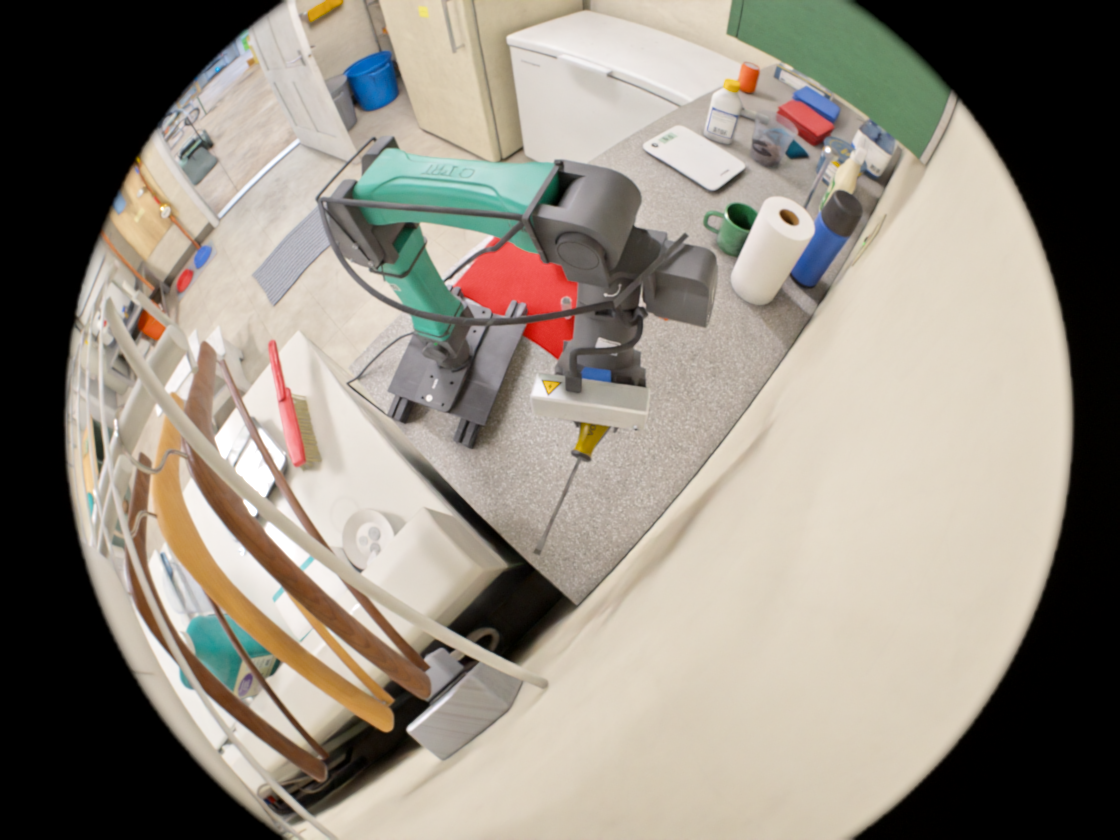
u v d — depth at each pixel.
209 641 0.457
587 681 0.242
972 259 0.112
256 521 0.253
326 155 2.301
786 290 0.850
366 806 0.334
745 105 1.050
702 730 0.093
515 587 1.384
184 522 0.236
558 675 0.332
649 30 1.323
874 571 0.083
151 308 0.148
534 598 1.555
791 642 0.095
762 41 0.372
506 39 1.397
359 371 0.826
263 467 0.771
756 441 0.423
